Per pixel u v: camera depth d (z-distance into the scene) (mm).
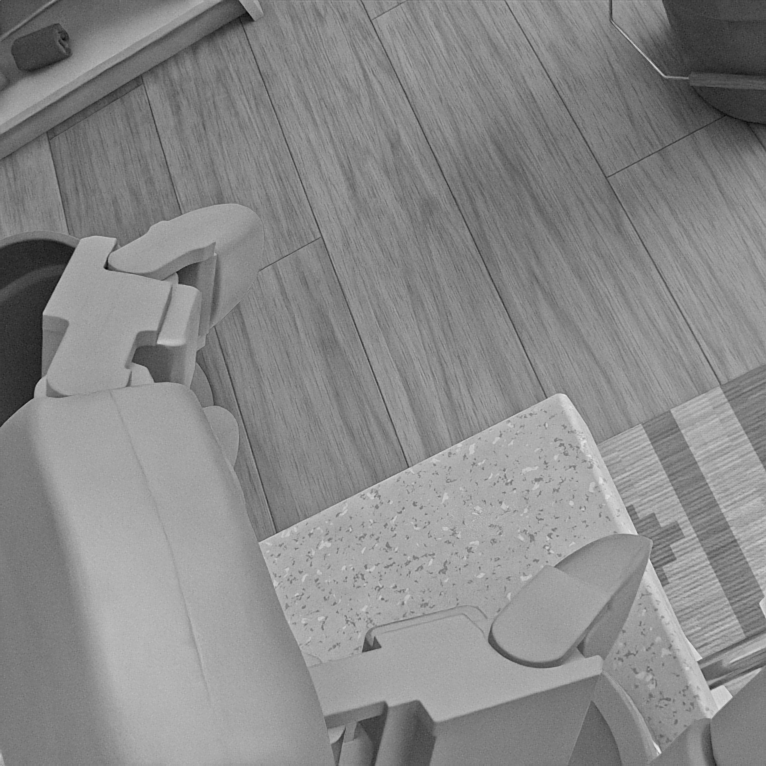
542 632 225
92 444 201
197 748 172
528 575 511
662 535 1439
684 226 1597
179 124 2033
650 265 1593
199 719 175
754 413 1455
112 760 172
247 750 174
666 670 473
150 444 203
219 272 277
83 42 2083
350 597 538
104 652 177
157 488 196
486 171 1754
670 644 476
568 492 519
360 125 1879
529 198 1707
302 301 1785
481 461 540
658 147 1661
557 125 1739
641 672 476
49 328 237
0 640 212
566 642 224
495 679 213
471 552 524
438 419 1622
